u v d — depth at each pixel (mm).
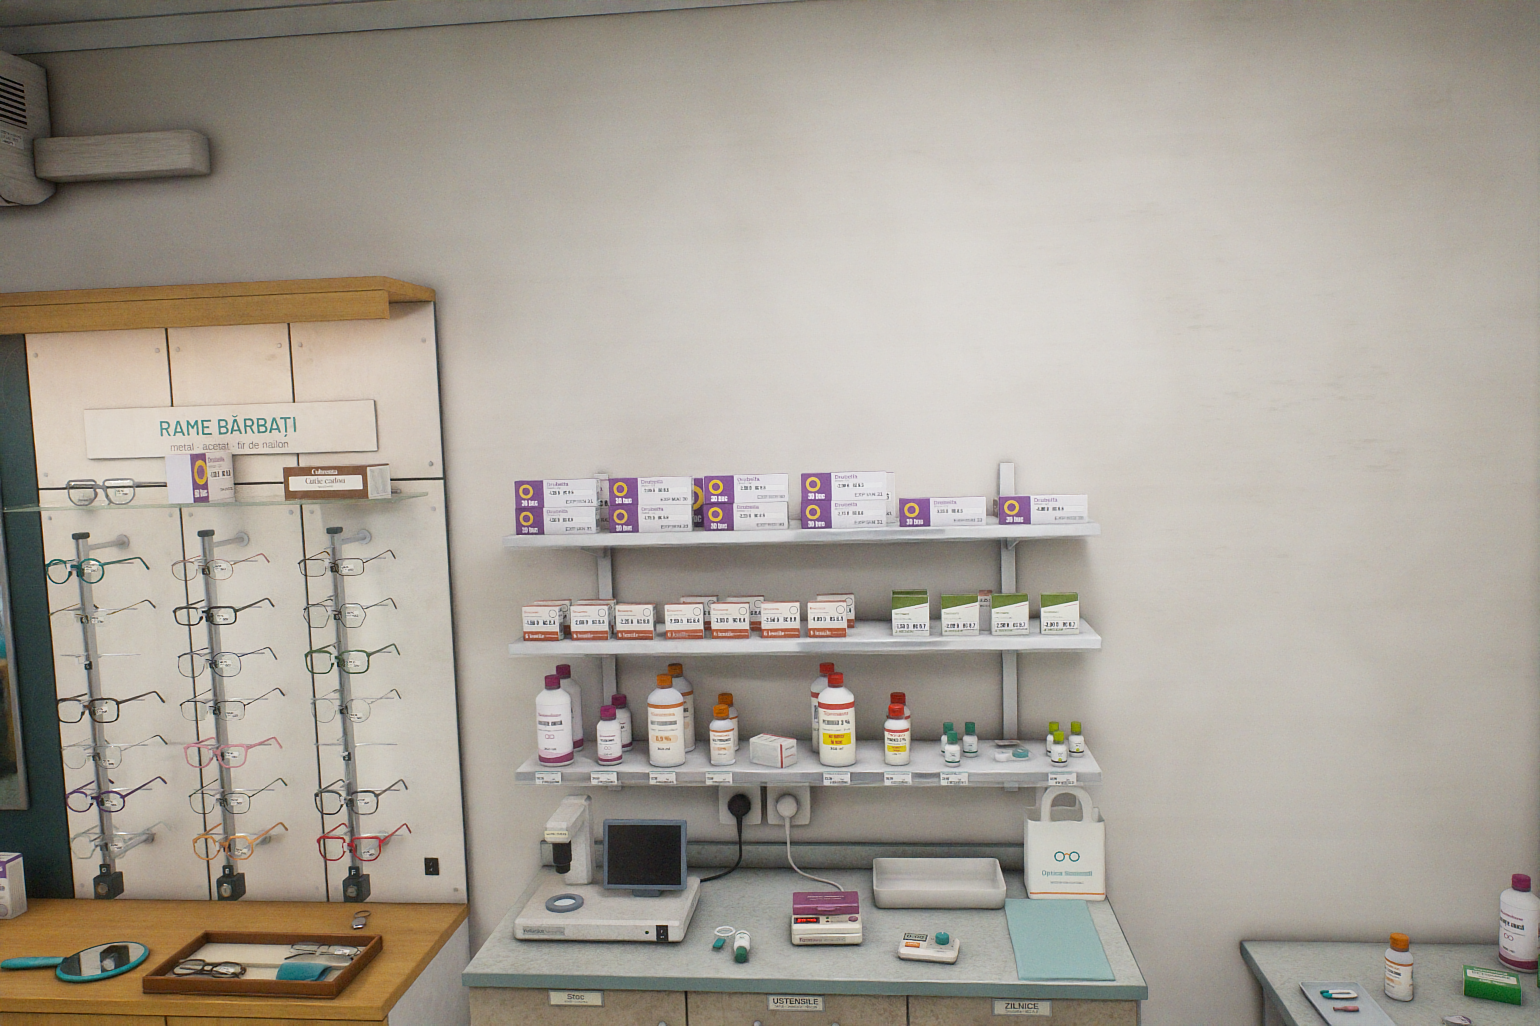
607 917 2019
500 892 2400
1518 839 2183
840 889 2203
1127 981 1825
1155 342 2166
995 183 2168
